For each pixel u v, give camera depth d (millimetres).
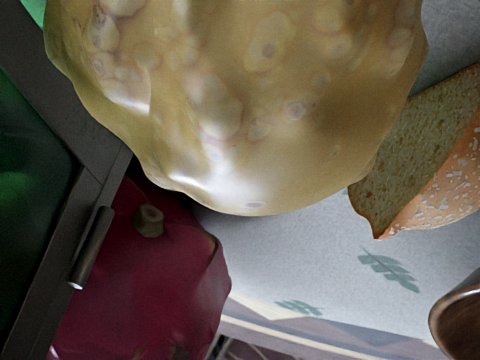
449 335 282
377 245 314
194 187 138
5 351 211
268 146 128
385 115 135
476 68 198
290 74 120
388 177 213
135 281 277
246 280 400
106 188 242
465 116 193
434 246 298
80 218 231
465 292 240
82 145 226
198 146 129
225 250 373
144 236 285
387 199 208
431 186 196
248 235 349
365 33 120
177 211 306
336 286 367
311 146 129
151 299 282
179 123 128
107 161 238
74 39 134
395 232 204
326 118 127
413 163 205
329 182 139
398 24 123
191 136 128
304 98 122
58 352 274
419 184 198
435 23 193
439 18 191
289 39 117
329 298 383
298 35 117
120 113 137
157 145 134
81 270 230
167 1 117
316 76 121
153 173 142
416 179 200
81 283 230
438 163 195
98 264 274
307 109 124
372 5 119
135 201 291
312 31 117
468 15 187
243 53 119
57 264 225
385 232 203
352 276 350
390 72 129
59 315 232
